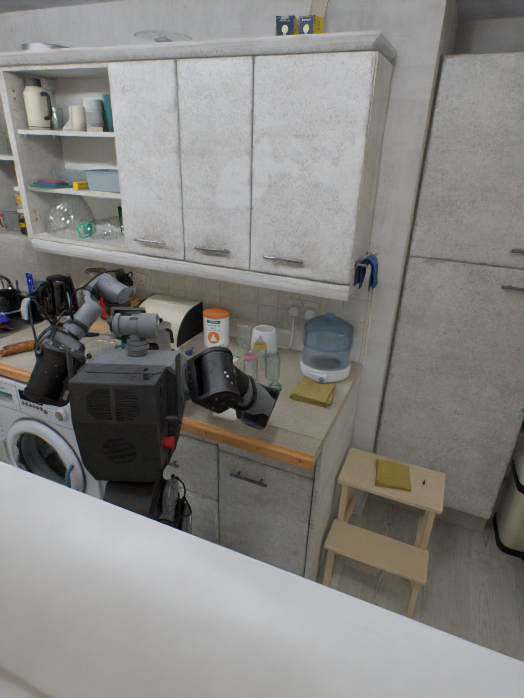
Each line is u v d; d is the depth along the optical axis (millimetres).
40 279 2670
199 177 1669
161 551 67
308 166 1493
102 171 2066
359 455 2062
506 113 1554
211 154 1616
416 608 1915
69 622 57
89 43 1975
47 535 69
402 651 55
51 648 55
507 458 2029
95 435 1038
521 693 51
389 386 2131
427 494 1844
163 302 2224
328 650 55
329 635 56
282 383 1837
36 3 1924
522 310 1771
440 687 51
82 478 1943
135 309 1163
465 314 1865
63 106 2124
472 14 1868
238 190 1626
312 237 1580
